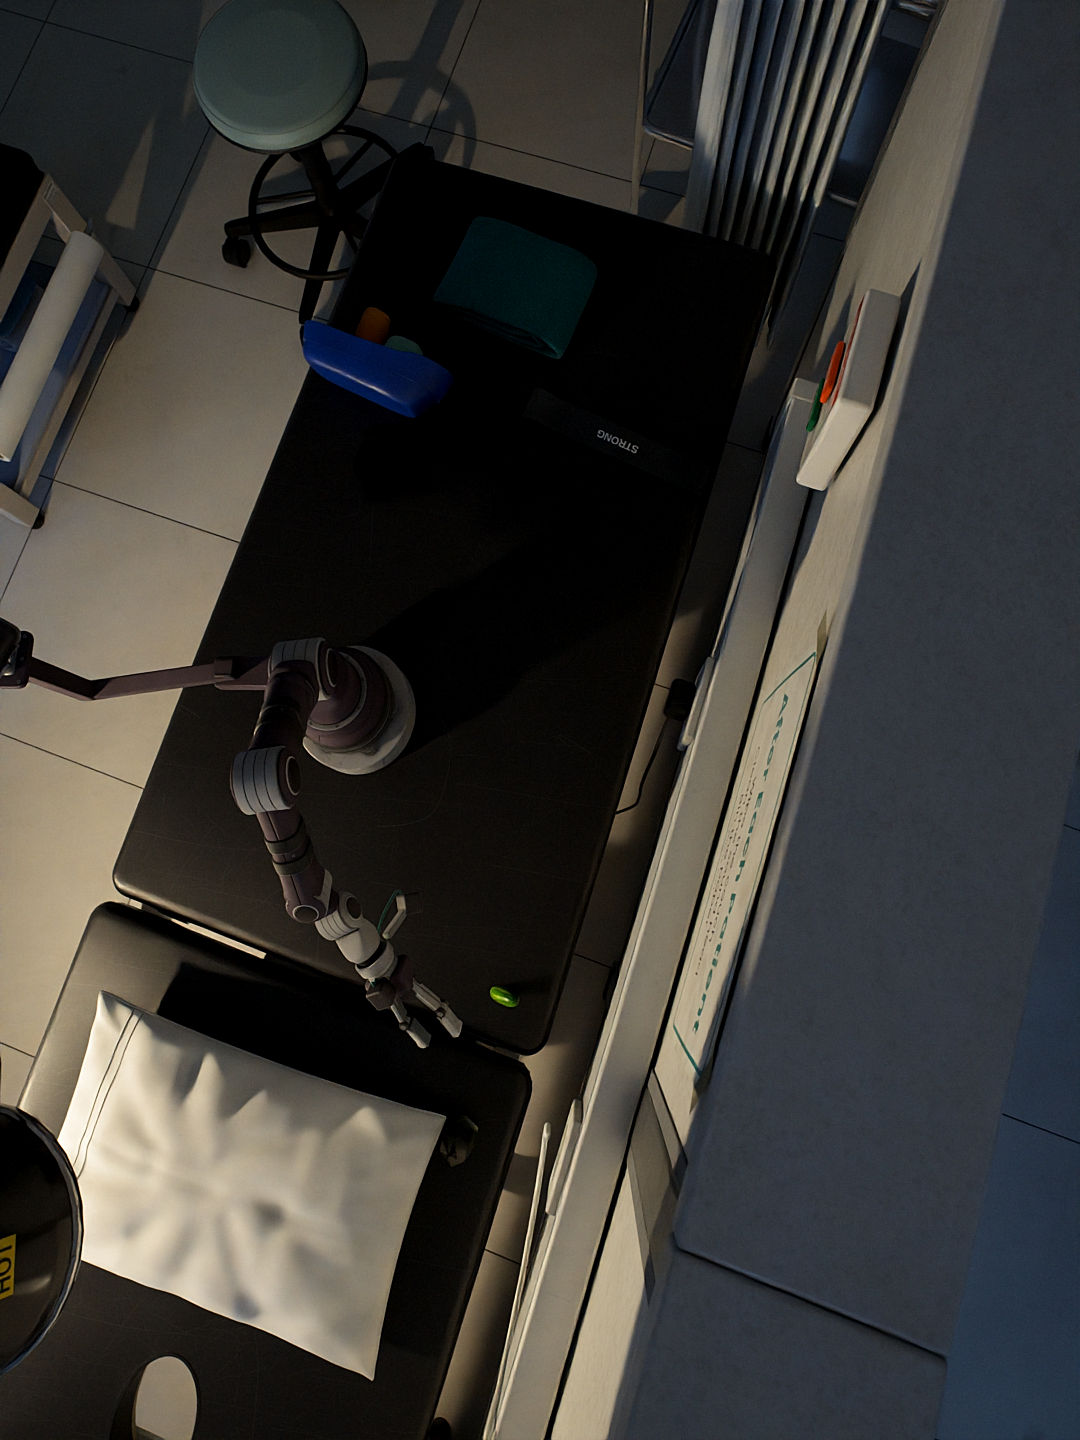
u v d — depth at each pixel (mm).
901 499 489
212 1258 1022
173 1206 1031
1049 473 487
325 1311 1020
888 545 484
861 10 1085
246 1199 1030
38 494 2114
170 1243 1024
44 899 1929
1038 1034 1779
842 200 1727
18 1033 1877
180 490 2098
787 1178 426
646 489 1282
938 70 885
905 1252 418
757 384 2077
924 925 445
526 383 1325
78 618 2049
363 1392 1068
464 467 1304
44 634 2046
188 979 1170
